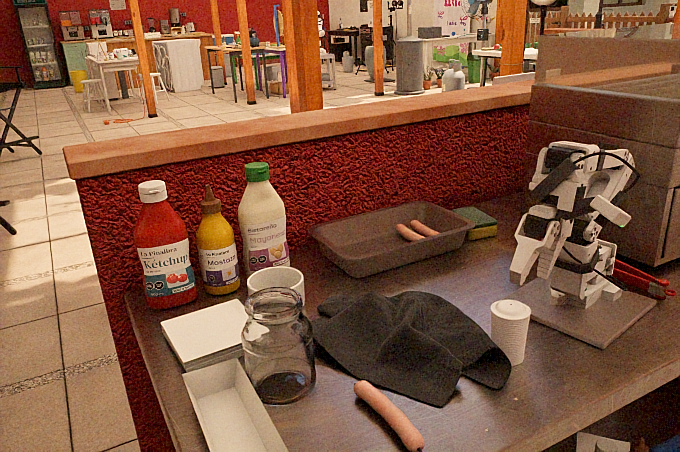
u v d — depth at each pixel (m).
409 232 1.074
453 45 10.380
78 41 11.451
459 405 0.644
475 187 1.275
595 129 0.950
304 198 1.068
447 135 1.188
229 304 0.847
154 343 0.797
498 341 0.701
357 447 0.591
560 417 0.617
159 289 0.869
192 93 9.637
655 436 1.373
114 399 2.015
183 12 12.797
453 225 1.074
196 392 0.676
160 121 7.252
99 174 0.869
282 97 8.667
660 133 0.849
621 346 0.734
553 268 0.795
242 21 7.721
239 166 0.984
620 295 0.836
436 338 0.737
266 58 9.505
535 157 1.084
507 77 1.520
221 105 8.235
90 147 0.932
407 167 1.164
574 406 0.632
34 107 9.050
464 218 1.057
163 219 0.841
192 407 0.664
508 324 0.682
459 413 0.631
